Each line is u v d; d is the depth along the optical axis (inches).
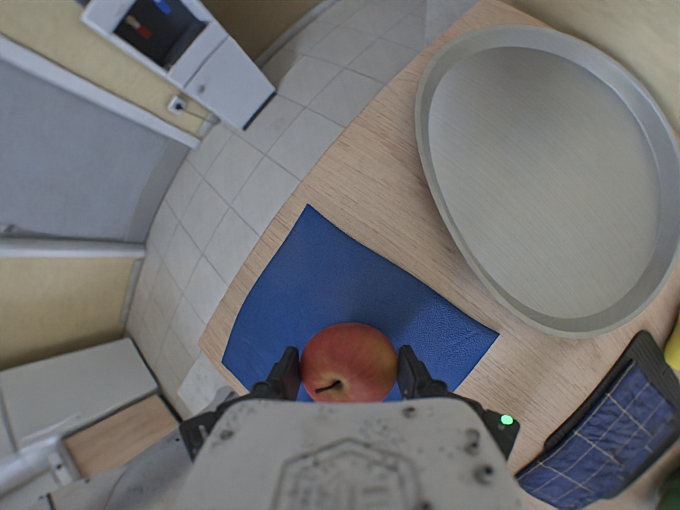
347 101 37.26
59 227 26.15
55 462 16.89
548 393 5.28
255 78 33.52
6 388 15.70
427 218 6.58
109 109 23.62
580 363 4.95
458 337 6.20
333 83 37.96
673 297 3.53
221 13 24.80
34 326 25.50
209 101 30.17
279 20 34.20
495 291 5.33
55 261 26.79
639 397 3.64
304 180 7.56
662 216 3.67
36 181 18.23
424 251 6.61
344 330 5.30
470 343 6.10
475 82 5.87
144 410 42.03
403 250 6.77
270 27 34.49
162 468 6.76
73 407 25.76
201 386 17.06
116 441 29.29
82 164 24.98
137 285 54.41
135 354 52.37
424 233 6.61
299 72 39.91
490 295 6.07
